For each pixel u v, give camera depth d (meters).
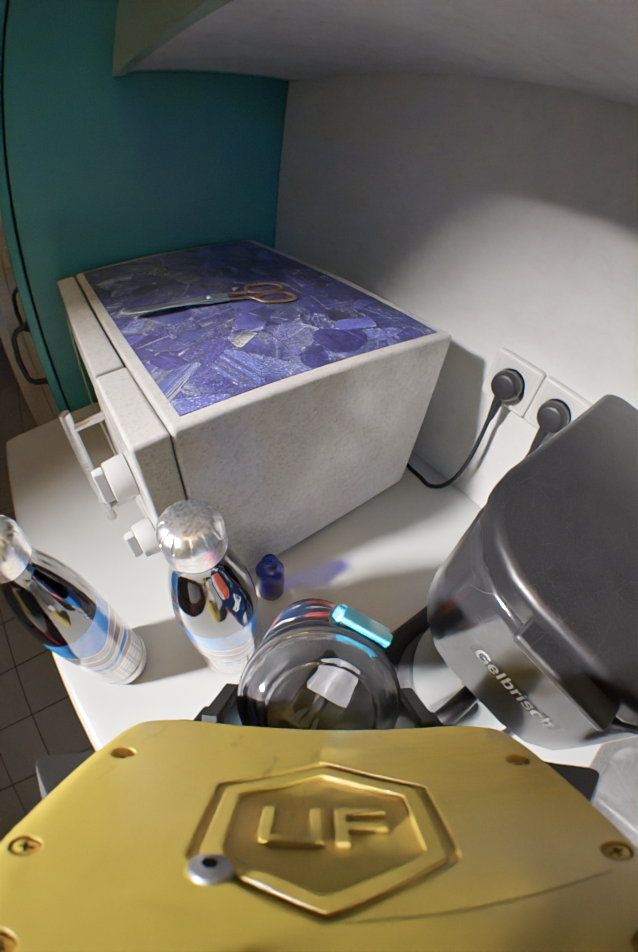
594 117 0.221
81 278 0.442
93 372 0.285
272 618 0.428
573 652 0.126
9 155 0.285
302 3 0.149
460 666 0.203
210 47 0.250
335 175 0.508
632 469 0.202
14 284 0.869
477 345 0.477
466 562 0.191
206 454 0.279
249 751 0.065
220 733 0.073
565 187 0.291
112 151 0.387
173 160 0.459
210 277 0.453
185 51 0.253
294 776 0.057
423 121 0.359
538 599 0.138
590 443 0.213
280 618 0.221
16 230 0.399
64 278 0.476
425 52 0.236
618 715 0.114
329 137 0.474
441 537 0.542
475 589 0.177
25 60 0.192
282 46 0.261
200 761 0.059
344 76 0.387
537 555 0.151
